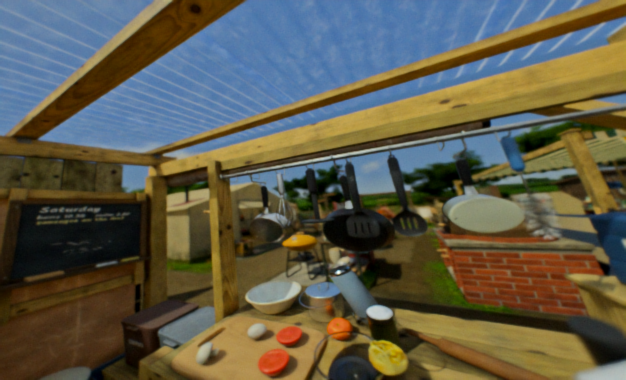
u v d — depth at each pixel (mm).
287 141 962
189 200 4619
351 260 2476
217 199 742
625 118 503
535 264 1470
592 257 1355
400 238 4761
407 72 722
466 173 507
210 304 1895
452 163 19614
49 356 904
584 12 535
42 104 722
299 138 934
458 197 512
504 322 1341
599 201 1414
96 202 1094
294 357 445
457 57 662
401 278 2239
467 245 1640
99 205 1109
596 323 190
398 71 732
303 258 2572
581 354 415
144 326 775
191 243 3580
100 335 1054
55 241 944
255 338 513
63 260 952
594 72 540
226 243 731
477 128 687
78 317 1003
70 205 1013
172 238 3766
